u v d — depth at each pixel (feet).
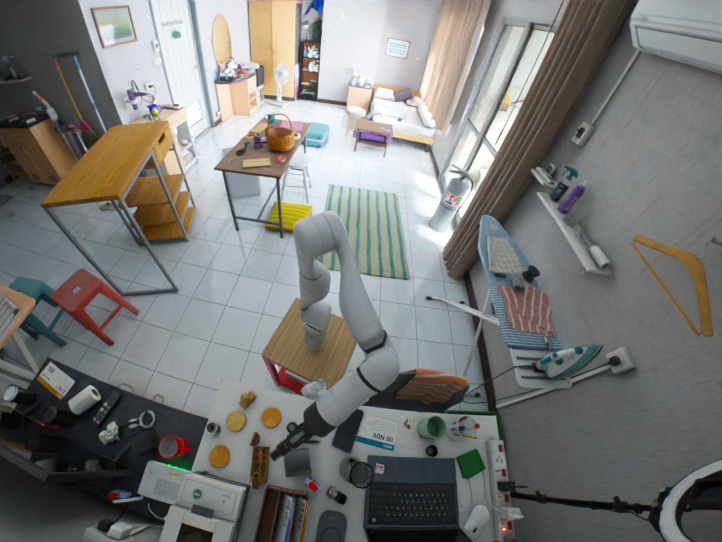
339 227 1.780
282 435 2.501
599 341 2.881
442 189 10.828
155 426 2.789
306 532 1.887
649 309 2.281
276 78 15.709
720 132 1.624
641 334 2.315
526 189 5.171
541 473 3.106
